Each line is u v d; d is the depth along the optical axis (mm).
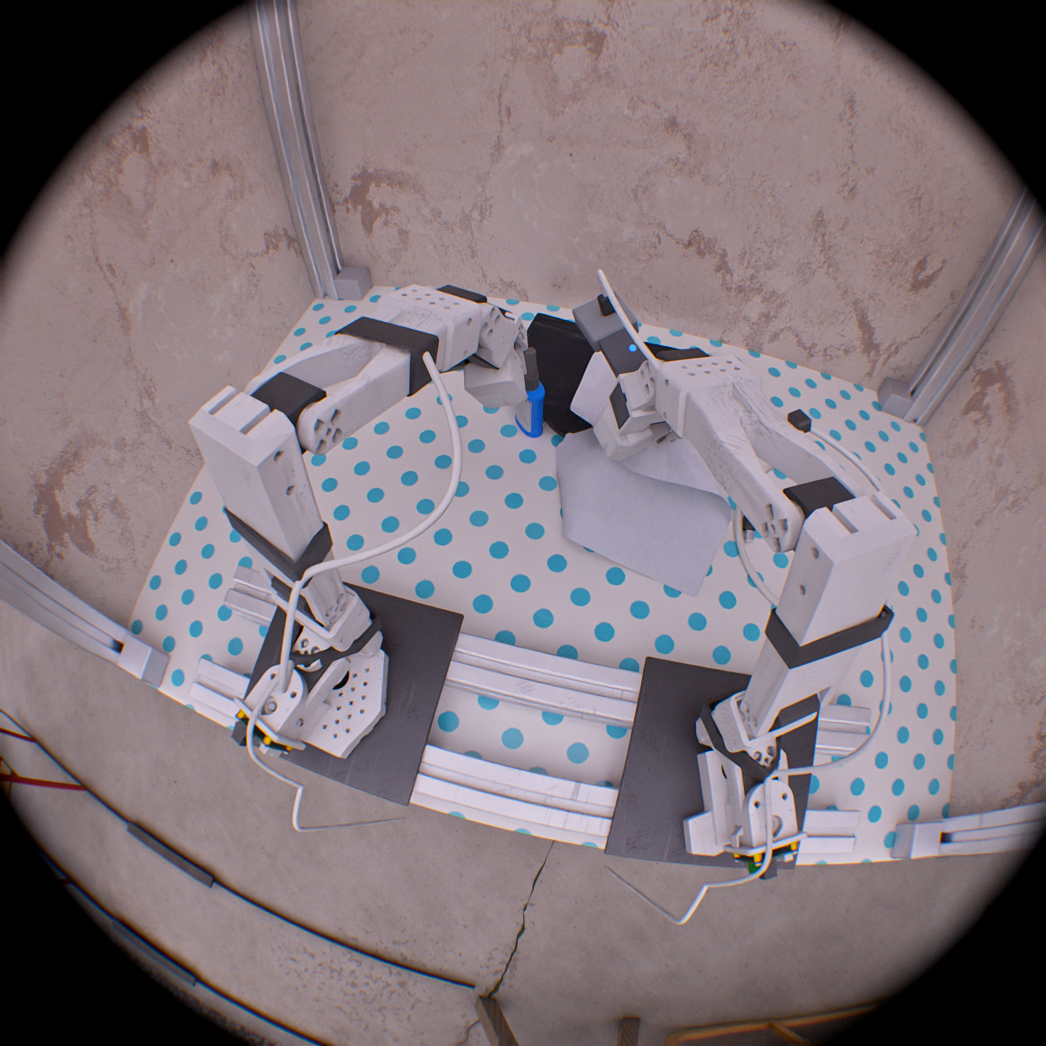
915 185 362
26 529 289
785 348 626
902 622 465
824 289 528
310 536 236
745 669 447
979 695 379
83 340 313
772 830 279
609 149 459
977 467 461
